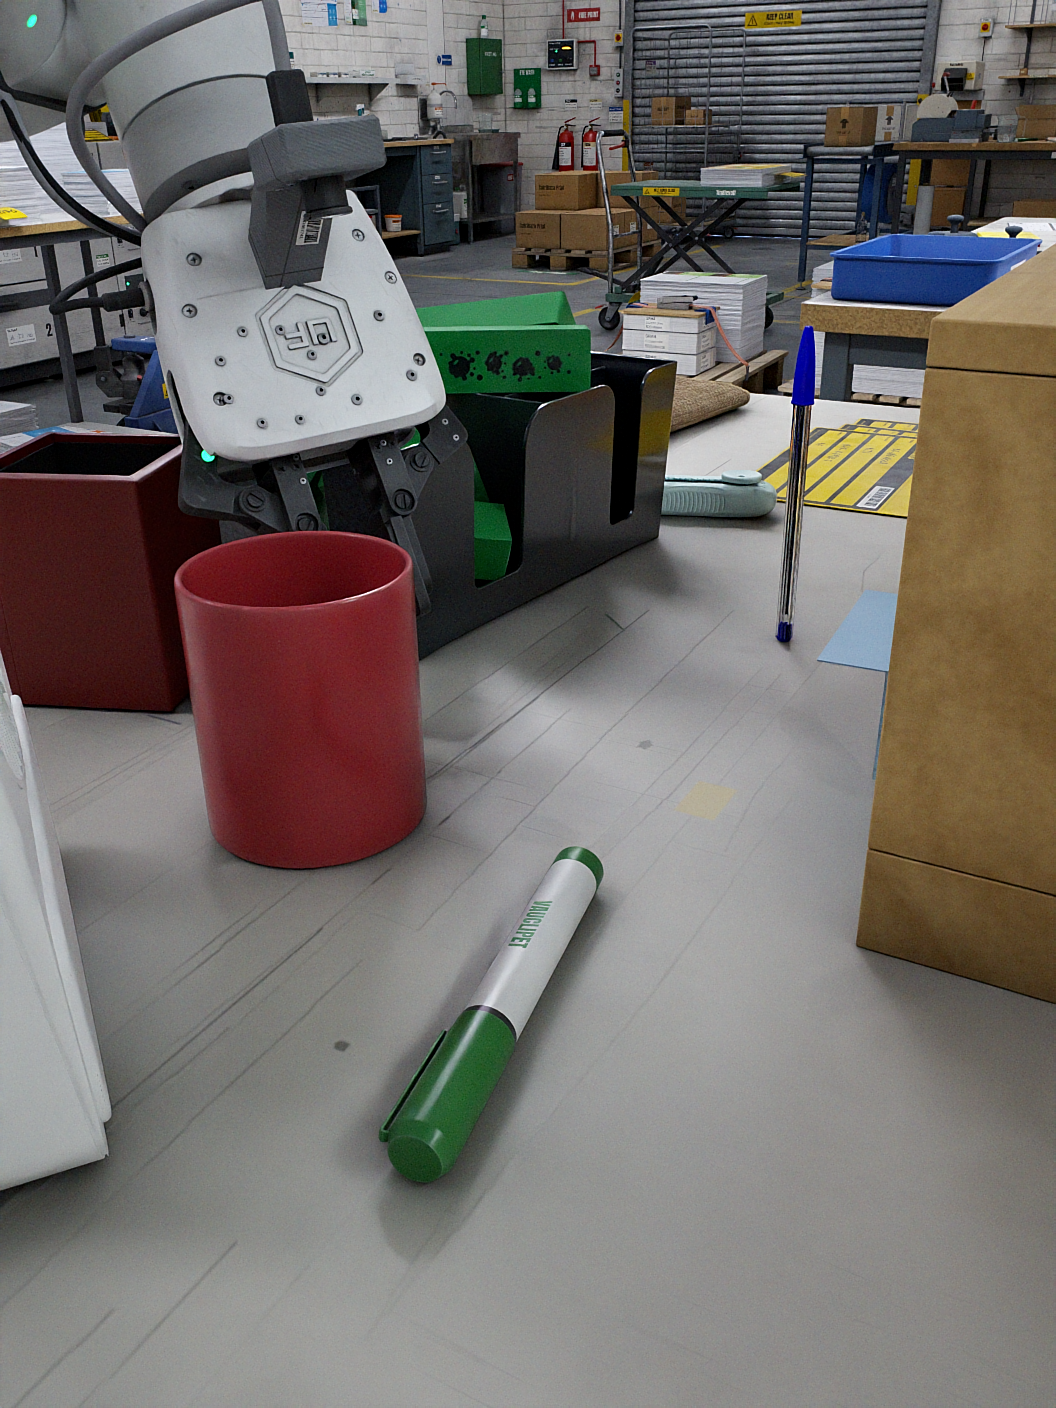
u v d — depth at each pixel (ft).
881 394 15.232
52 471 1.882
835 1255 0.934
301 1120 1.067
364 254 1.613
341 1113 1.074
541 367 2.197
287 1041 1.158
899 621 1.116
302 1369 0.856
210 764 1.408
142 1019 1.189
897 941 1.246
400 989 1.224
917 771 1.163
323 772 1.365
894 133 27.708
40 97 1.607
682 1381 0.844
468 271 30.665
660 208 35.463
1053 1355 0.857
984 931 1.194
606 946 1.281
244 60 1.542
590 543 2.266
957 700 1.117
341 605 1.295
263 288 1.545
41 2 1.502
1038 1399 0.828
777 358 17.296
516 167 37.999
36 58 1.570
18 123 1.565
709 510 2.585
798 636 2.014
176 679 1.794
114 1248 0.950
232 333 1.525
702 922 1.316
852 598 2.163
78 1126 0.965
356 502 1.856
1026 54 32.243
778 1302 0.898
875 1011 1.183
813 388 1.816
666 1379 0.845
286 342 1.552
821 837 1.464
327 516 1.971
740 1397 0.833
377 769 1.398
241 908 1.352
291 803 1.377
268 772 1.362
